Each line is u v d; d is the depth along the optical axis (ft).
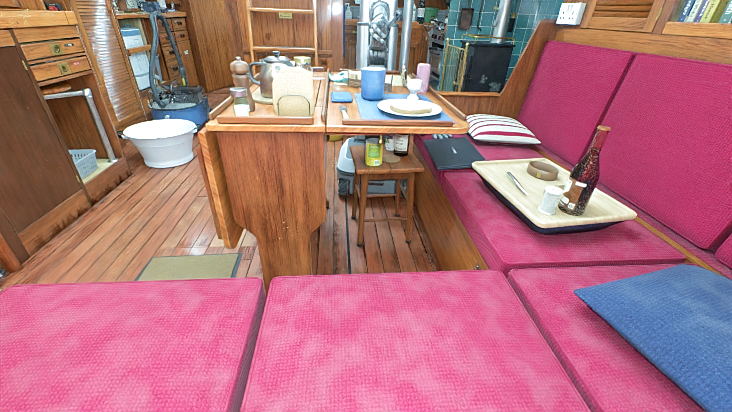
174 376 1.817
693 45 3.377
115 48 8.447
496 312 2.311
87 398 1.679
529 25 6.572
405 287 2.493
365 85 3.456
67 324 2.067
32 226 4.784
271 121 2.696
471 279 2.611
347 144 6.953
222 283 2.481
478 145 5.211
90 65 5.953
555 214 3.072
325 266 4.814
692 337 1.783
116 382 1.758
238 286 2.451
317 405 1.706
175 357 1.911
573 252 2.973
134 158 7.865
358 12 12.914
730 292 2.040
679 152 3.230
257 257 4.928
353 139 7.169
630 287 2.134
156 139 6.965
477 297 2.414
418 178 5.940
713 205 2.944
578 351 2.086
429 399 1.742
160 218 5.720
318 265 4.827
